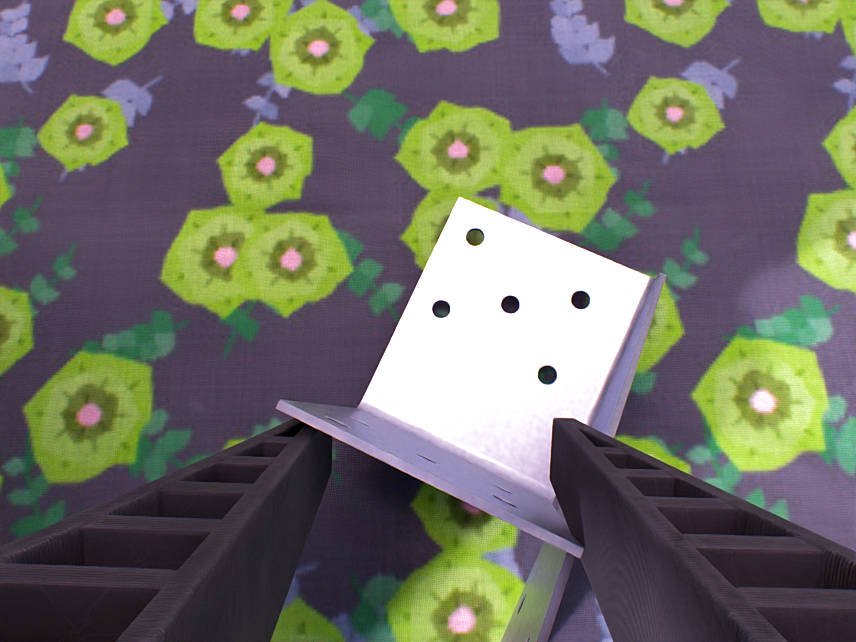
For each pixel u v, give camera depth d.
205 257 0.174
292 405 0.101
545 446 0.156
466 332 0.162
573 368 0.158
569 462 0.107
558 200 0.176
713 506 0.076
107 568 0.054
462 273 0.164
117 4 0.198
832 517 0.152
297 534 0.092
